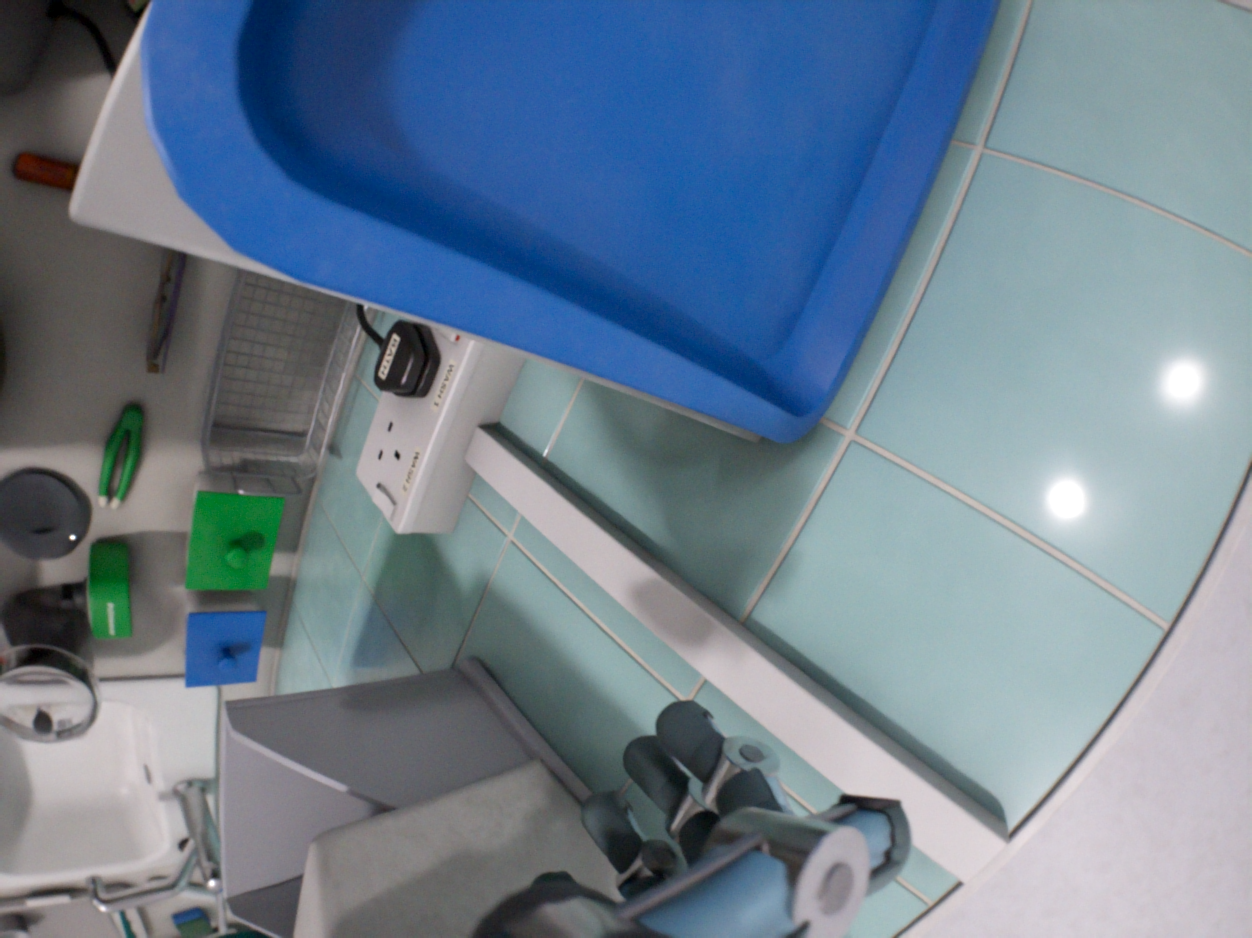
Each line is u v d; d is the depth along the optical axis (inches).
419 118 2.82
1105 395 5.62
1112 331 5.54
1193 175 4.45
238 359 16.09
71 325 11.23
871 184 6.97
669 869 4.80
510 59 2.95
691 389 5.02
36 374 10.89
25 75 6.26
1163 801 4.43
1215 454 4.49
